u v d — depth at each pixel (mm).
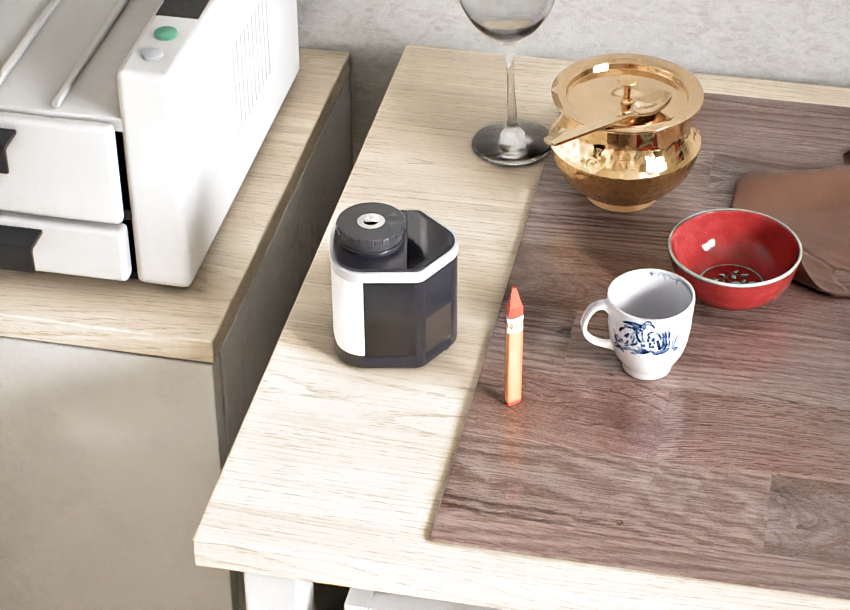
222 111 1721
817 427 1511
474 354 1586
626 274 1550
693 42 1926
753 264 1650
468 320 1619
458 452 1493
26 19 1734
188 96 1624
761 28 1904
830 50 1902
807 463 1481
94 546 1815
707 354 1579
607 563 1403
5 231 1669
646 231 1706
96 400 1715
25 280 1716
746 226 1652
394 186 1766
